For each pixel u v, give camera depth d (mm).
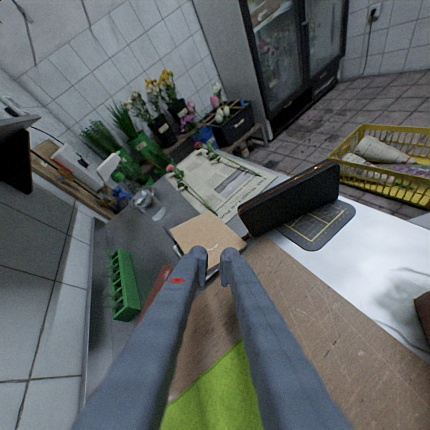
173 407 269
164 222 584
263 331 105
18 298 321
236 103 1878
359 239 293
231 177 559
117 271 470
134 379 74
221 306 330
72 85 1426
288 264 320
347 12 1647
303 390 73
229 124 1687
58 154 787
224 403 245
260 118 1882
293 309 275
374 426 183
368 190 1169
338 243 304
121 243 629
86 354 335
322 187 313
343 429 60
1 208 427
